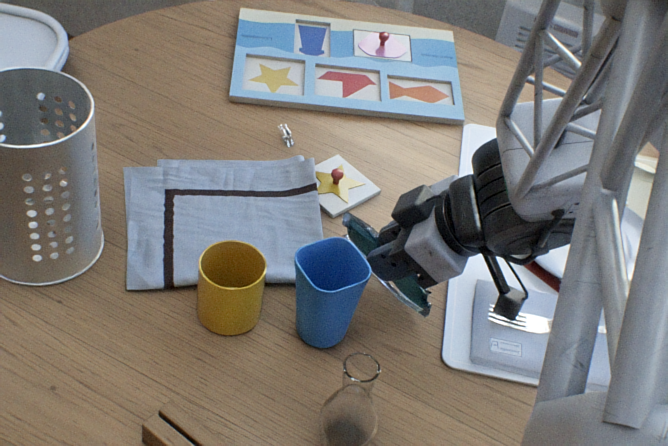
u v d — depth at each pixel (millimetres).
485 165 872
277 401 927
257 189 1124
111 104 1207
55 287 993
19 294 981
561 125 637
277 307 1008
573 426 208
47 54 1214
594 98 777
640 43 293
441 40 1377
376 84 1296
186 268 1022
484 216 877
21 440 867
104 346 948
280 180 1136
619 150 276
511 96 754
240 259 987
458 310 1030
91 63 1260
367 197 1136
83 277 1006
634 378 192
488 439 925
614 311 228
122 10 2313
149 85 1243
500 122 788
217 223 1078
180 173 1128
